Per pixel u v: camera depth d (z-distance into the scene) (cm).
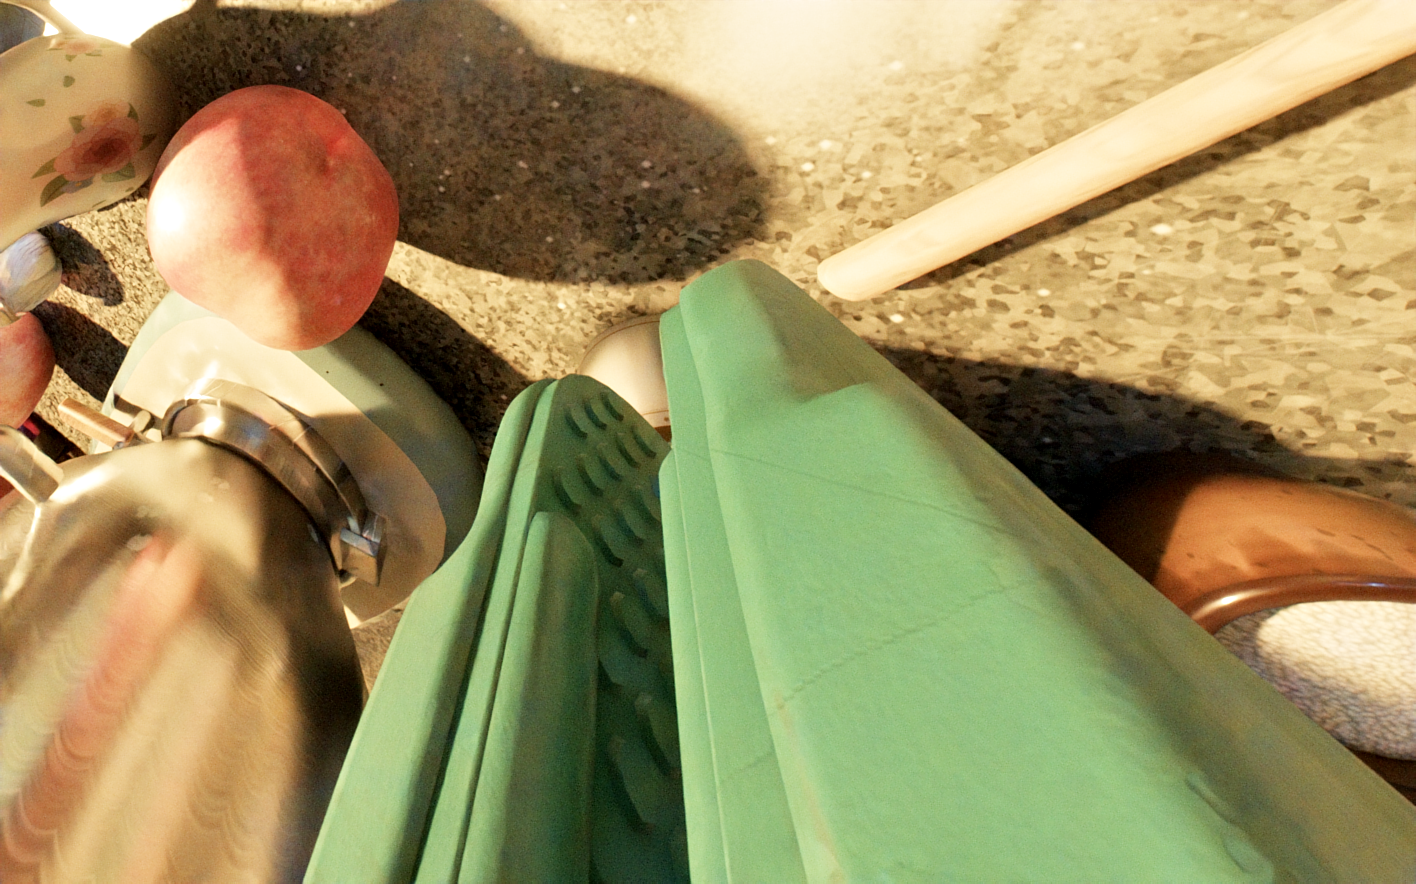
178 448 18.2
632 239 15.5
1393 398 10.0
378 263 13.5
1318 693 9.7
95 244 29.2
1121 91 10.2
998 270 12.0
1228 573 9.6
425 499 18.2
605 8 13.8
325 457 19.2
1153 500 10.7
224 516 14.9
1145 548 10.5
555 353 18.1
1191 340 10.9
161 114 19.4
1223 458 11.2
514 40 15.1
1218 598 9.5
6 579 12.4
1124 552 10.8
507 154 16.4
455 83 16.4
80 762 9.6
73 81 16.7
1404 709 9.3
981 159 11.5
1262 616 9.7
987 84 11.0
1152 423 11.7
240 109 13.9
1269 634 9.8
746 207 13.9
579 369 17.1
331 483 18.8
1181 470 11.0
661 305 15.8
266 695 11.5
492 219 17.4
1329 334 10.1
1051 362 12.1
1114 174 9.7
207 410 21.3
